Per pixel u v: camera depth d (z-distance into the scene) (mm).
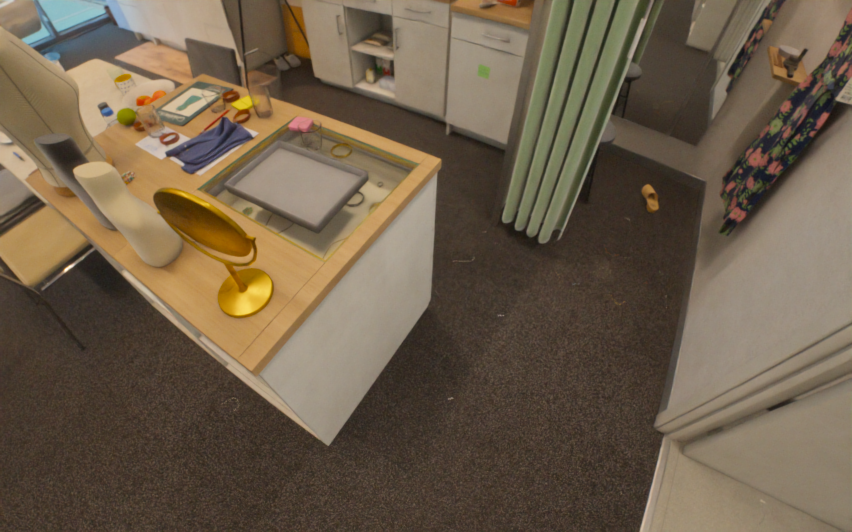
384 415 1571
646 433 1517
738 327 1259
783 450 1107
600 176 2515
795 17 1603
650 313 1876
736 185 1655
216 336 799
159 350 1713
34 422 1476
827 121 1198
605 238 2178
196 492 1358
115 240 960
